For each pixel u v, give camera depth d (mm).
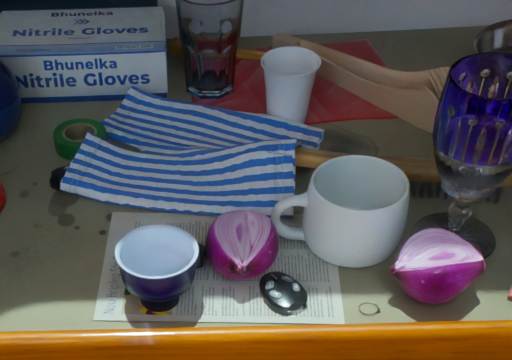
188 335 735
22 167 965
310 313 783
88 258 849
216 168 926
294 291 786
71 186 906
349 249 799
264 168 898
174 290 750
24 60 1021
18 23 1073
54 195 926
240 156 913
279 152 898
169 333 736
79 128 996
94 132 980
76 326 779
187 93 1075
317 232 808
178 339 736
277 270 827
